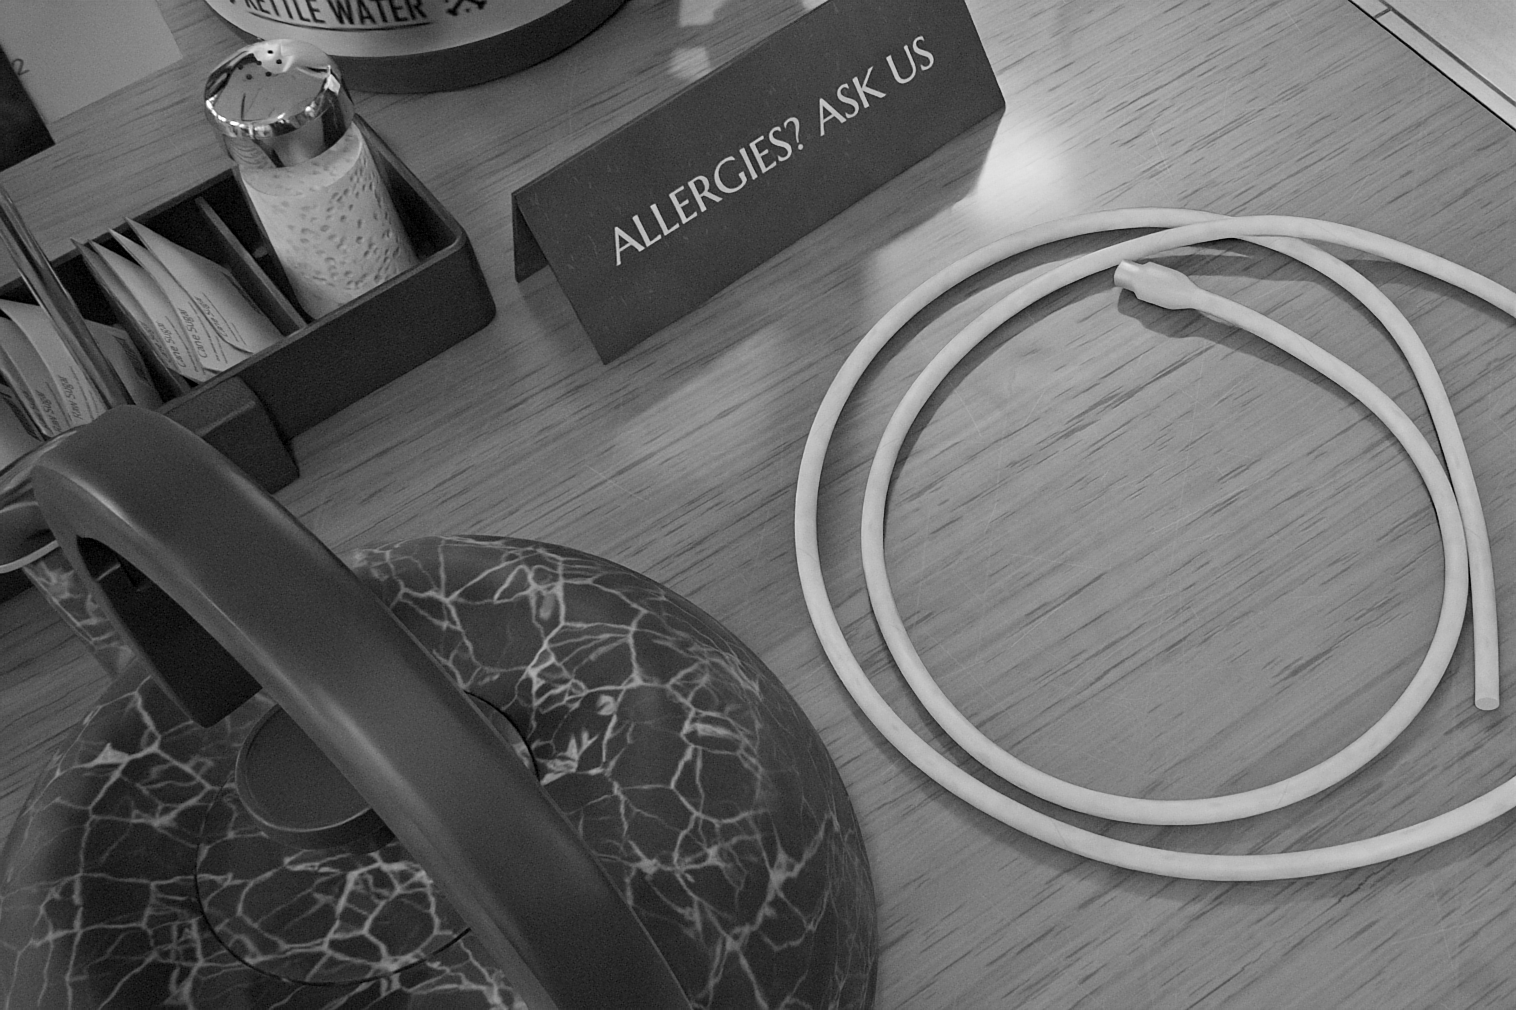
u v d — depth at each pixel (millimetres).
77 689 621
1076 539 624
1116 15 754
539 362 680
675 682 459
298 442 668
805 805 465
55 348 652
